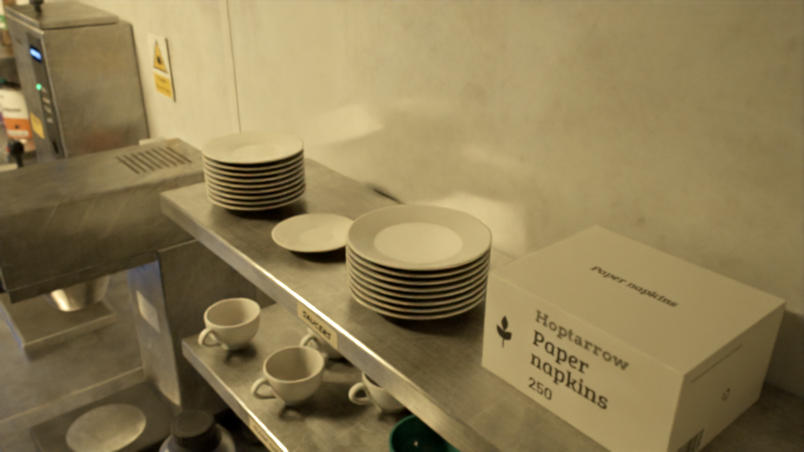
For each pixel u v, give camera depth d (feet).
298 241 3.036
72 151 5.793
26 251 3.957
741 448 1.972
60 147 5.798
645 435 1.832
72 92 5.638
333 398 3.522
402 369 2.264
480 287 2.524
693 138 2.226
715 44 2.094
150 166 4.523
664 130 2.295
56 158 6.017
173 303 4.688
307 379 3.342
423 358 2.320
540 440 1.983
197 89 5.110
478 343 2.404
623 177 2.463
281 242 2.975
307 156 4.144
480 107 2.912
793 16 1.909
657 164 2.348
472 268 2.489
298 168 3.373
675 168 2.301
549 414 2.082
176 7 4.997
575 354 1.944
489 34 2.768
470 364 2.295
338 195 3.594
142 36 5.655
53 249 4.051
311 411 3.433
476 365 2.290
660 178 2.353
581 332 1.906
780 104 1.997
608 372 1.870
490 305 2.168
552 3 2.500
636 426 1.848
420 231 2.699
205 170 3.331
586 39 2.431
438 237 2.653
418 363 2.294
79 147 5.818
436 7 2.958
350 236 2.574
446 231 2.702
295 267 2.881
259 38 4.201
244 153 3.391
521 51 2.665
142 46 5.715
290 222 3.171
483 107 2.899
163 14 5.209
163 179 4.346
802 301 2.100
